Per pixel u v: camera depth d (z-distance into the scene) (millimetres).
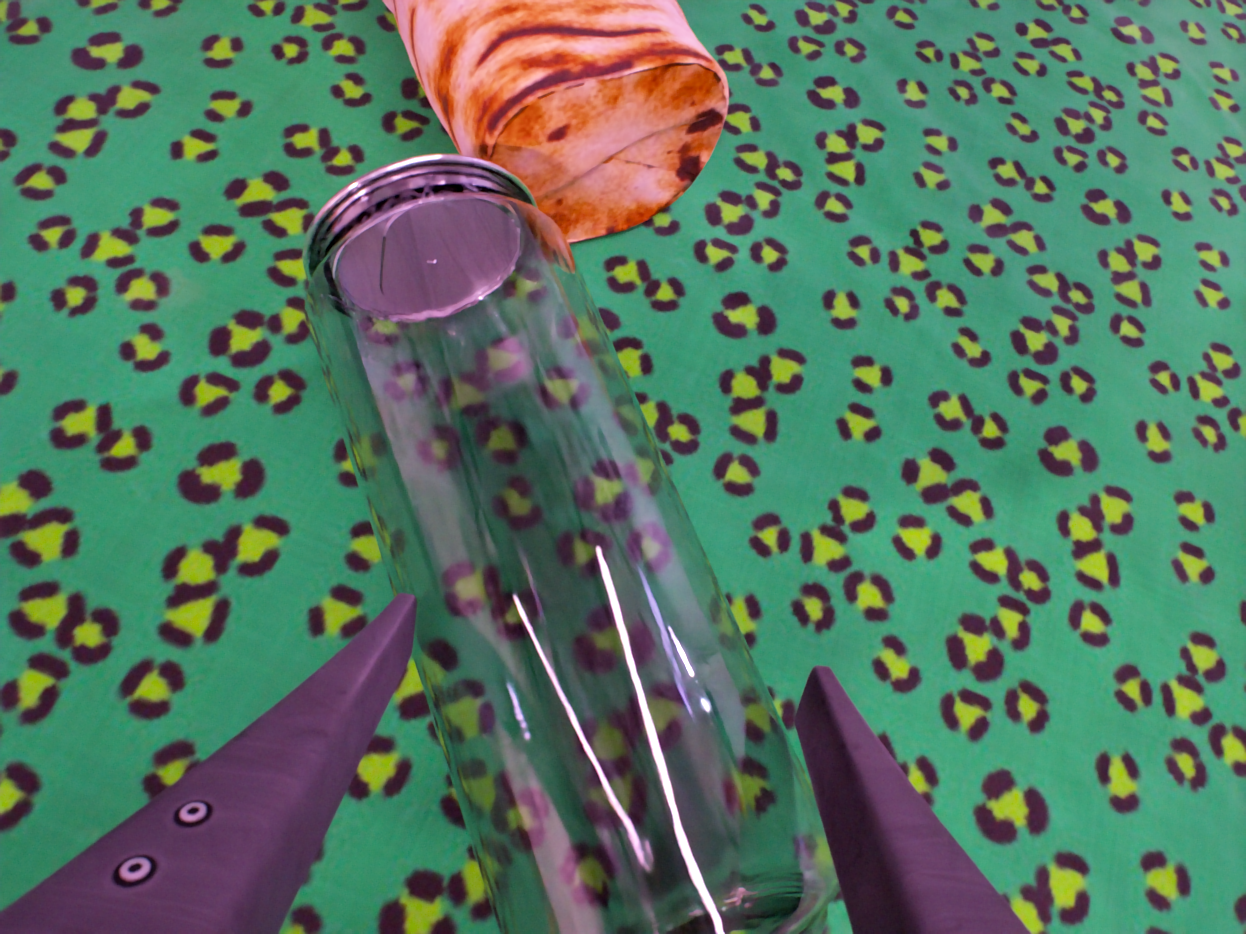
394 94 252
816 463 224
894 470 227
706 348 233
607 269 239
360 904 166
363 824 172
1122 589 223
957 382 242
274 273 221
